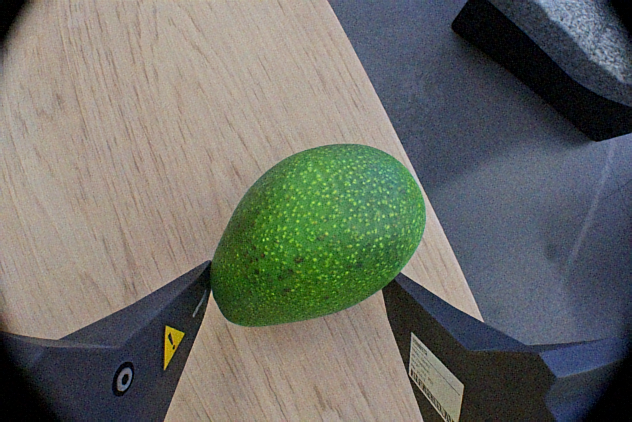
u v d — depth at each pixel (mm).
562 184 1033
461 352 71
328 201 81
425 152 1036
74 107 142
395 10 1072
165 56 145
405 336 100
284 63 145
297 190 84
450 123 1044
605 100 854
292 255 81
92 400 54
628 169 1041
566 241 1019
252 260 88
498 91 1055
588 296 1006
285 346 136
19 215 138
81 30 145
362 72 145
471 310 137
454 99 1050
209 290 117
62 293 136
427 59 1060
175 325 89
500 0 780
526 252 1015
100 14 146
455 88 1053
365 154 92
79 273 137
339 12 1069
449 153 1037
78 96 143
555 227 1022
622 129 888
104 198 139
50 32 145
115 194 140
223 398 133
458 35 1068
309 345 136
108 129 142
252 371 135
